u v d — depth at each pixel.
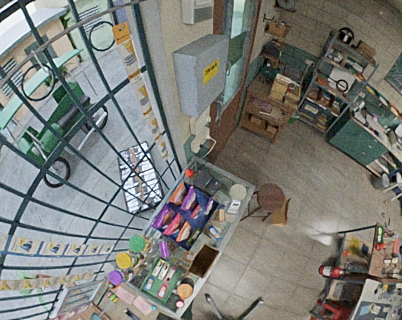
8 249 0.107
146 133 2.456
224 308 1.311
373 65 1.024
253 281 1.469
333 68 1.724
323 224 1.747
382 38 0.777
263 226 1.794
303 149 2.333
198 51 0.439
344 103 2.039
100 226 1.743
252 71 1.671
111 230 1.732
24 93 0.164
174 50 0.443
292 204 1.914
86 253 0.356
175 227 0.770
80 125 0.362
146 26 0.346
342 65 1.393
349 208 1.819
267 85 1.859
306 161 2.227
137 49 0.446
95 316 0.564
